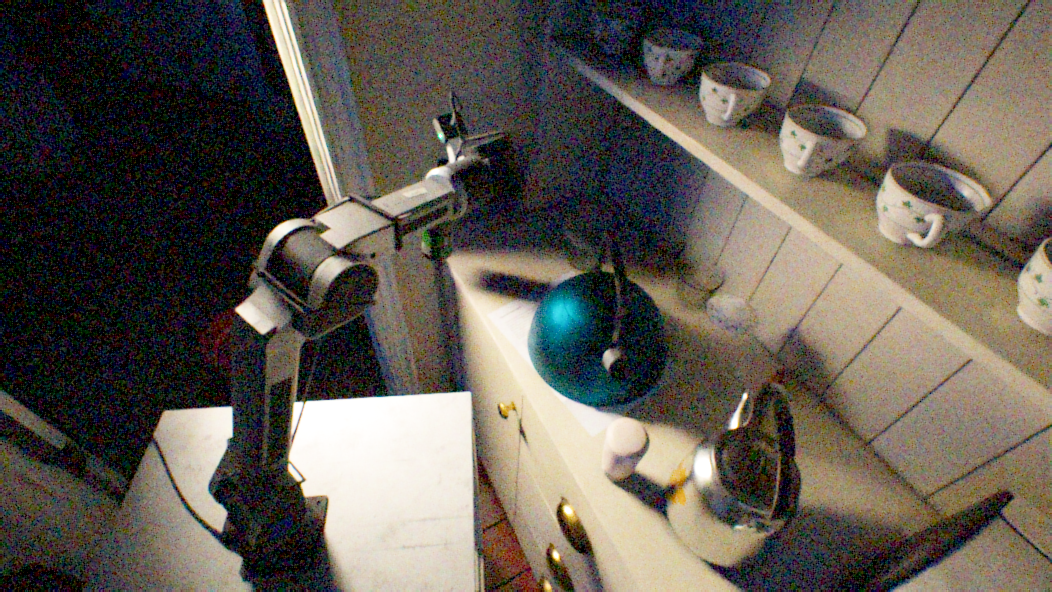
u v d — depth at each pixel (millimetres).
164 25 3048
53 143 2632
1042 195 481
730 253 878
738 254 862
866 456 736
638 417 769
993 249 494
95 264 2179
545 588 1177
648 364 758
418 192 504
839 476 713
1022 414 554
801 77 664
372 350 1904
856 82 601
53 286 2080
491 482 1571
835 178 580
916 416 665
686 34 740
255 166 2750
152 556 600
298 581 587
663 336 786
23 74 2568
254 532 489
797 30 646
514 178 580
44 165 2600
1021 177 493
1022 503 516
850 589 569
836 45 608
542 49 934
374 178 951
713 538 580
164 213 2439
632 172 1062
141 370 1808
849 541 652
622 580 691
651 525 658
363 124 869
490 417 1223
